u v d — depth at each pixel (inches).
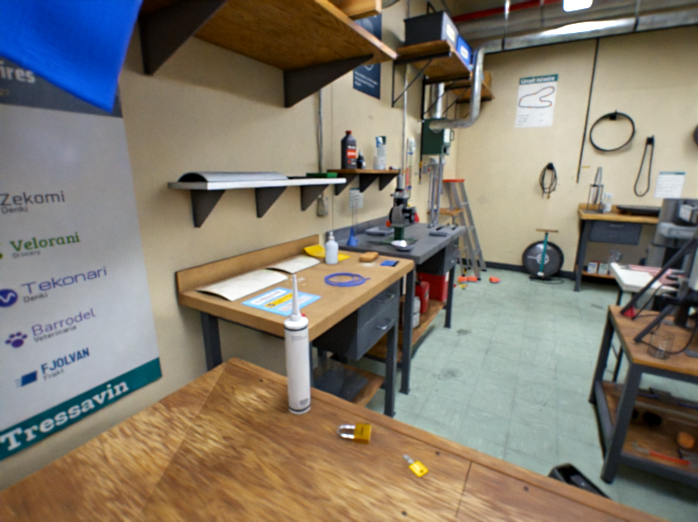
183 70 45.56
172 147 45.69
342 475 23.09
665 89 136.72
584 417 72.64
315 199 69.75
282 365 73.10
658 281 72.97
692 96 132.97
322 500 21.27
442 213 146.25
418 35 93.65
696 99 132.55
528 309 131.37
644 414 62.29
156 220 45.07
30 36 17.21
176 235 47.88
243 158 56.66
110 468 23.40
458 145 183.65
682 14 82.00
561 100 155.92
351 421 28.22
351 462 24.14
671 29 131.80
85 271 38.27
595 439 66.45
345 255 69.97
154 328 46.43
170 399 30.86
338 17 40.75
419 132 129.15
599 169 141.98
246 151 57.02
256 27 43.31
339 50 51.81
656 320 53.20
